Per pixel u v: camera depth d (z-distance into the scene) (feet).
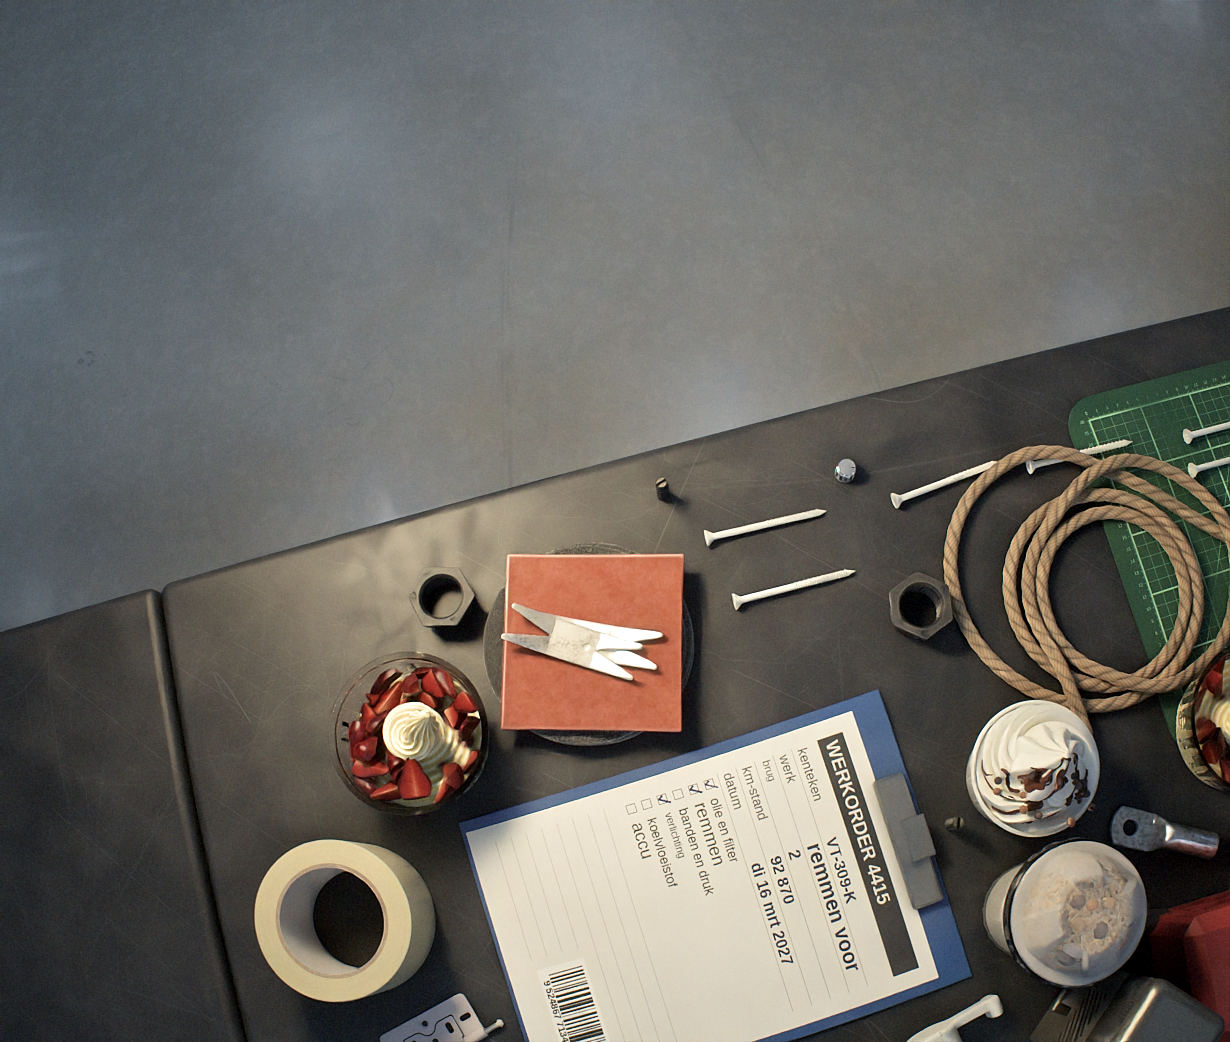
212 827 2.899
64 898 2.879
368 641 2.994
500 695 2.866
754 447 3.036
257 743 2.949
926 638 2.776
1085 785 2.425
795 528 2.969
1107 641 2.812
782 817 2.771
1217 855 2.634
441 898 2.803
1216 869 2.625
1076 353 3.025
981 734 2.606
